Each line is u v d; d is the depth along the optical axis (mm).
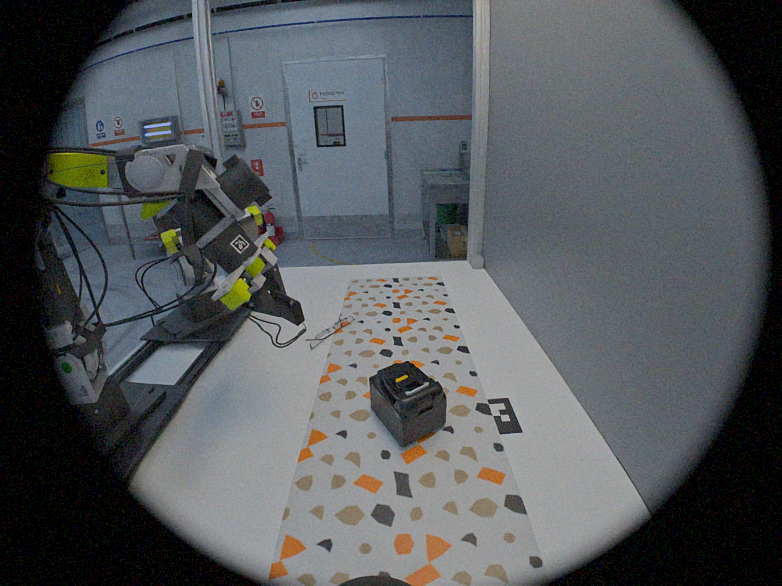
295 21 3442
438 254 2847
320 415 482
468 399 508
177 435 432
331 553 292
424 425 429
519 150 710
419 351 633
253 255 417
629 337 374
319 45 3531
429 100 3721
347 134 3843
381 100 3718
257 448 422
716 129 239
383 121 3793
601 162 420
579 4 424
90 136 3819
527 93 645
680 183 290
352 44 3529
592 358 454
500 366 583
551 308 587
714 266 253
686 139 277
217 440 431
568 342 525
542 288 623
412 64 3596
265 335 699
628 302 376
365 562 284
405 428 409
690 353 279
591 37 410
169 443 417
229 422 464
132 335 2089
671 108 291
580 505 328
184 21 3404
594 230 446
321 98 3712
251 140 3874
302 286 942
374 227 4207
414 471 390
